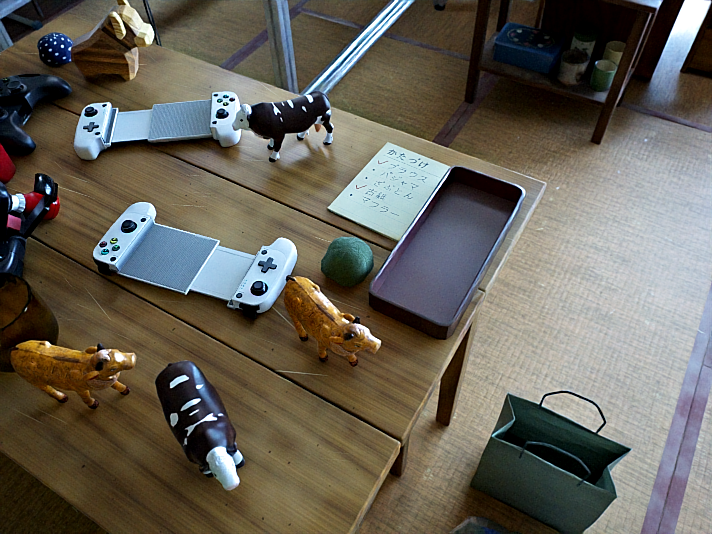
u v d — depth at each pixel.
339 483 0.529
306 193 0.758
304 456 0.545
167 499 0.525
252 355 0.613
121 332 0.635
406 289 0.655
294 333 0.629
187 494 0.527
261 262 0.654
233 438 0.500
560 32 2.006
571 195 1.714
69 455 0.552
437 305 0.641
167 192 0.766
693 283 1.509
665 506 1.175
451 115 1.955
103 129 0.809
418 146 0.809
